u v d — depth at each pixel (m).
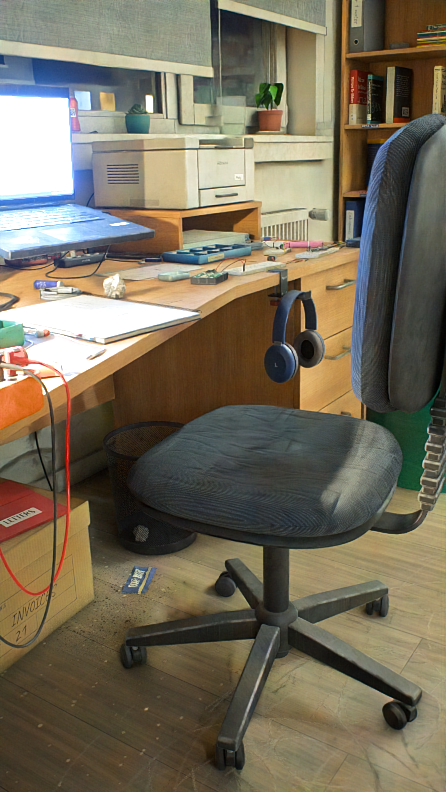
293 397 1.871
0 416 0.726
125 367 2.166
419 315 0.993
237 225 2.291
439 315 1.068
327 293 1.900
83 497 2.261
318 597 1.506
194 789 1.203
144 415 2.177
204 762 1.258
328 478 1.202
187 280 1.570
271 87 3.059
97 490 2.307
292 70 3.337
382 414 2.265
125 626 1.635
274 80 3.268
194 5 2.440
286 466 1.272
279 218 2.996
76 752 1.285
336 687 1.430
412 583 1.768
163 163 1.934
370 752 1.269
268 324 1.851
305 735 1.312
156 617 1.664
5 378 0.769
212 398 2.016
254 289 1.555
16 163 1.465
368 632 1.592
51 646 1.572
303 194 3.353
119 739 1.313
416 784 1.199
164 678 1.467
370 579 1.790
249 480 1.201
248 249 1.917
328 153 3.390
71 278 1.630
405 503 2.170
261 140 2.883
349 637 1.578
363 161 3.707
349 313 2.037
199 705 1.392
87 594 1.711
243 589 1.591
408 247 0.933
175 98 2.725
